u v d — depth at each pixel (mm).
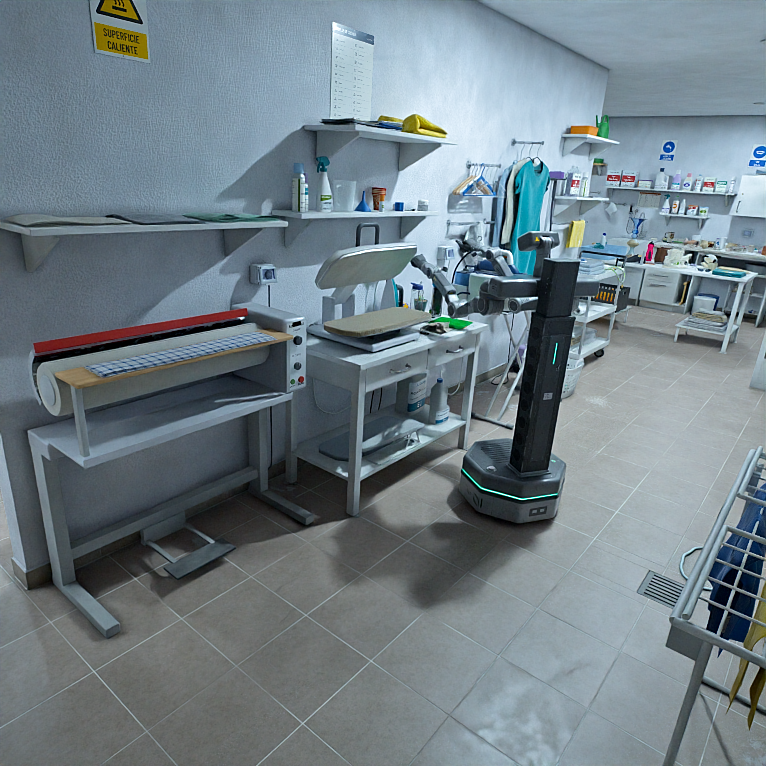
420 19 3086
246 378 2605
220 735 1693
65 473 2209
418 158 3169
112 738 1665
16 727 1680
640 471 3441
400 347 2786
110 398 1937
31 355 1865
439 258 3795
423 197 3520
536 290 2573
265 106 2476
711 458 3668
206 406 2268
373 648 2037
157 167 2176
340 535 2660
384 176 3191
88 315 2119
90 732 1678
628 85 5875
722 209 7885
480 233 3938
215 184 2386
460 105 3569
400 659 1998
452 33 3326
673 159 8111
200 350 2041
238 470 2912
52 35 1804
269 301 2693
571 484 3242
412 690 1881
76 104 1907
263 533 2641
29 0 1735
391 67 3010
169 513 2508
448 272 3965
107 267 2128
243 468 2935
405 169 3316
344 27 2695
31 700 1765
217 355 2057
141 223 1898
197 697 1809
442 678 1932
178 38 2111
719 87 5682
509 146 4161
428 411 3611
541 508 2791
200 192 2343
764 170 7304
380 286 3419
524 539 2714
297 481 3099
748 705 1901
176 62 2128
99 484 2332
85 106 1929
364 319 2778
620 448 3731
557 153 4800
